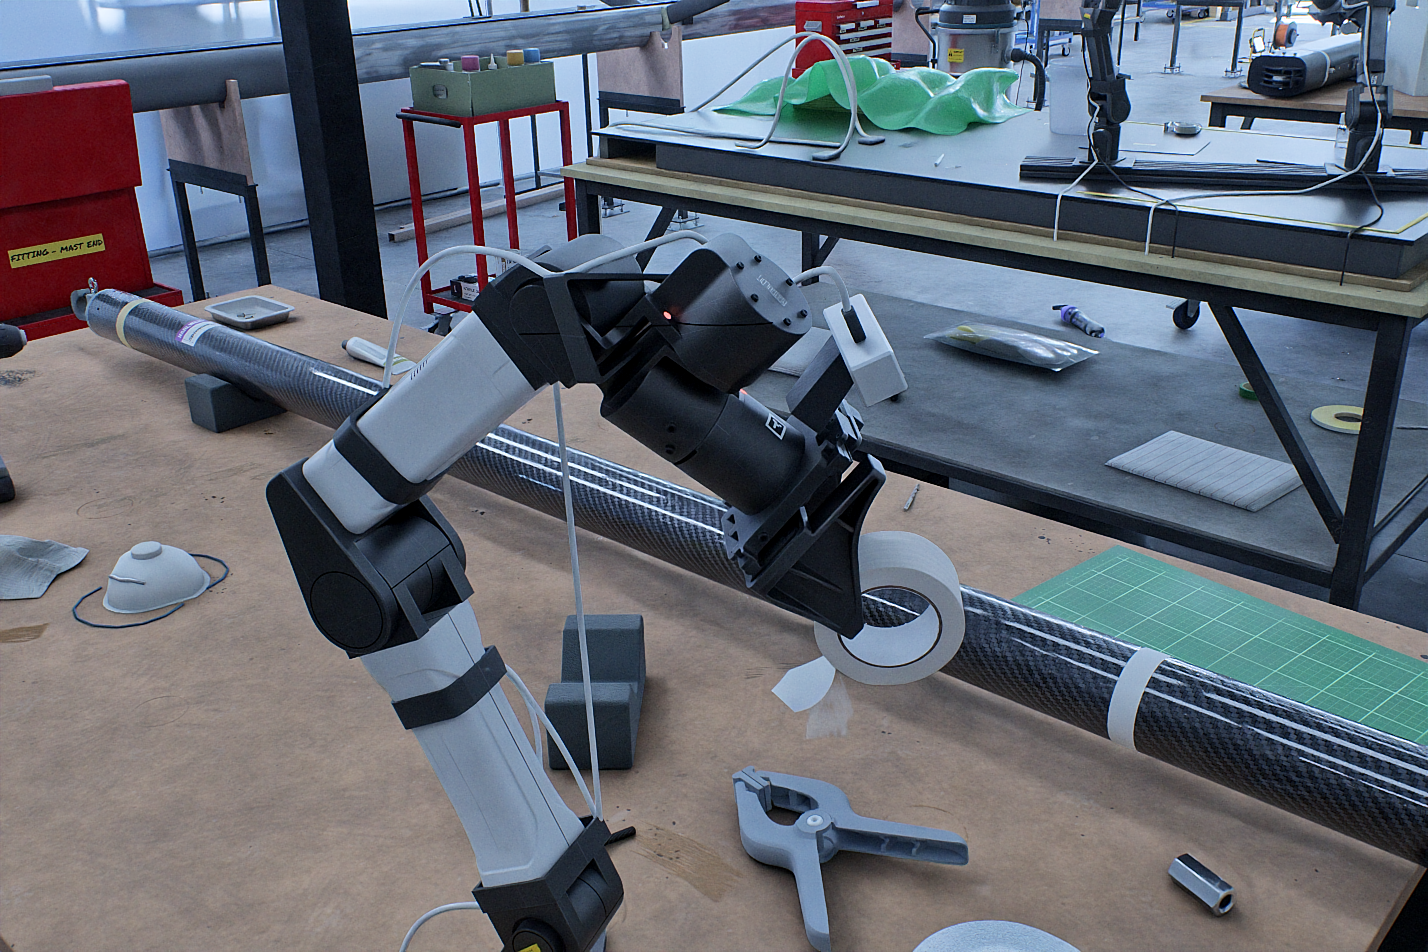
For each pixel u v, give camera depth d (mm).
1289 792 1094
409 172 5232
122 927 1098
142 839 1200
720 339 689
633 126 4142
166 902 1124
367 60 5837
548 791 917
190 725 1363
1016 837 1174
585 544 1719
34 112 3563
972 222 3275
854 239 3467
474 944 1070
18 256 3704
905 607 1321
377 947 1069
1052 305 5830
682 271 695
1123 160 3271
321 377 1960
